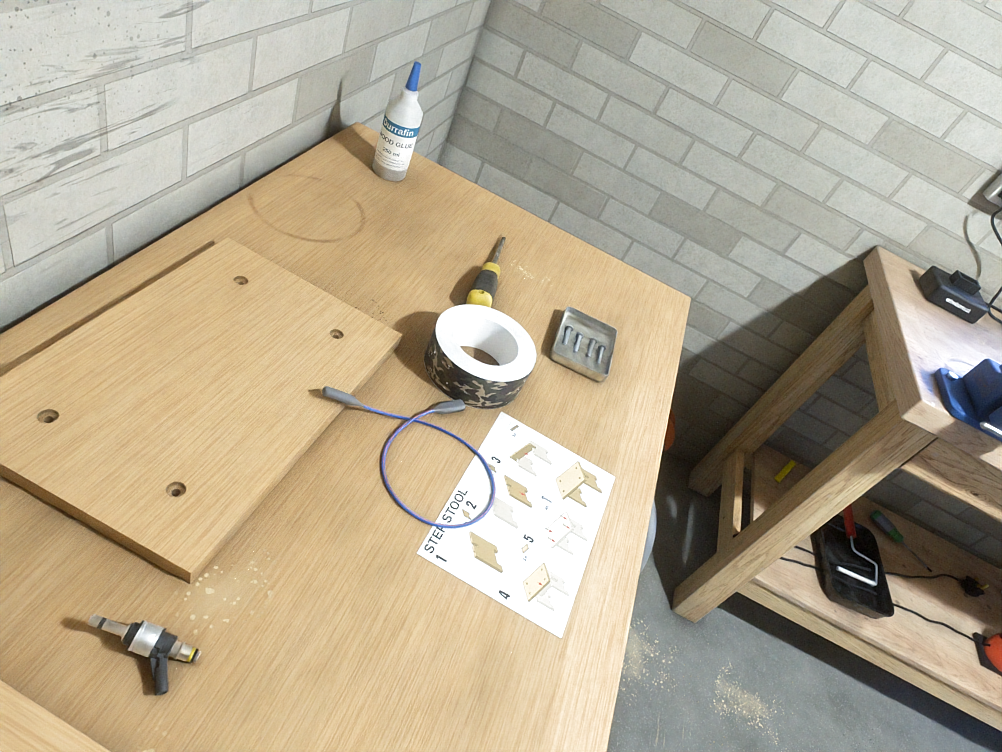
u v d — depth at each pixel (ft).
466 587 1.884
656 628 5.383
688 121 4.963
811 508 4.433
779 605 5.209
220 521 1.694
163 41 2.008
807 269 5.343
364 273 2.683
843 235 5.100
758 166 4.996
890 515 6.236
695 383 6.328
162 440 1.790
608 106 5.078
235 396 1.974
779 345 5.818
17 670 1.378
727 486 5.943
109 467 1.686
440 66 4.561
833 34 4.366
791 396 5.678
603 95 5.042
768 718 5.186
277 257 2.558
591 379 2.746
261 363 2.096
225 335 2.121
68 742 1.282
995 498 3.992
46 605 1.478
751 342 5.886
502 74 5.184
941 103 4.405
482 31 5.041
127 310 2.048
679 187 5.274
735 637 5.609
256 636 1.592
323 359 2.203
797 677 5.558
